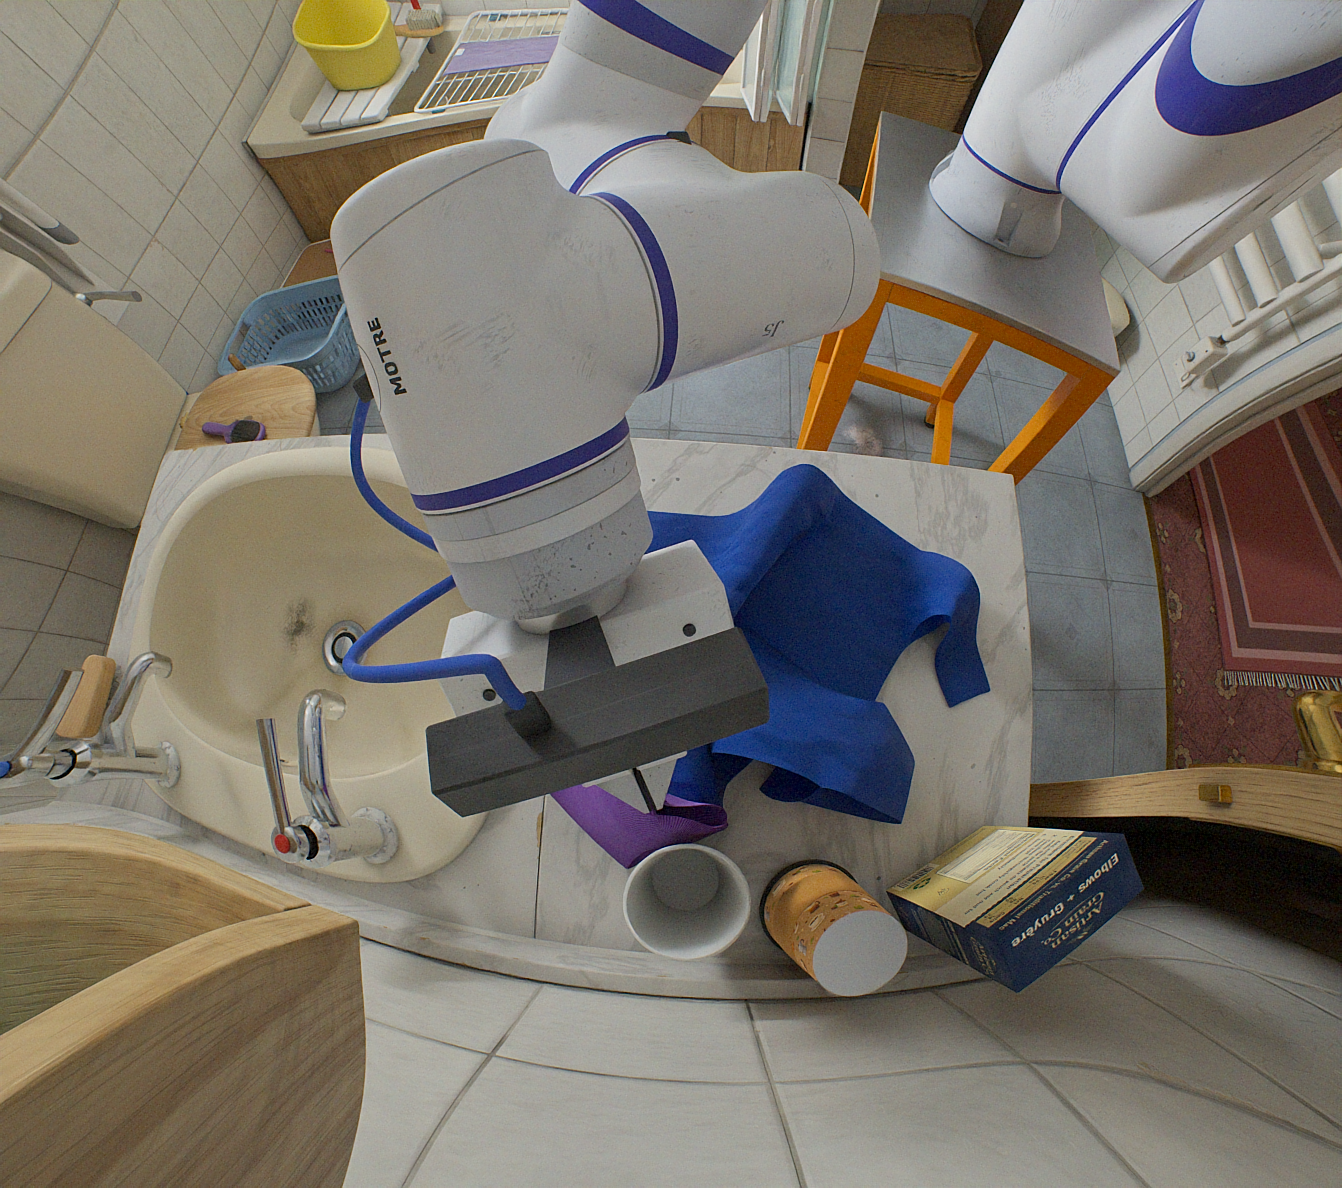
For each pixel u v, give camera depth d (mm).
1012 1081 225
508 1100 206
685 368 267
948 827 472
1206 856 783
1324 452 1516
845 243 262
